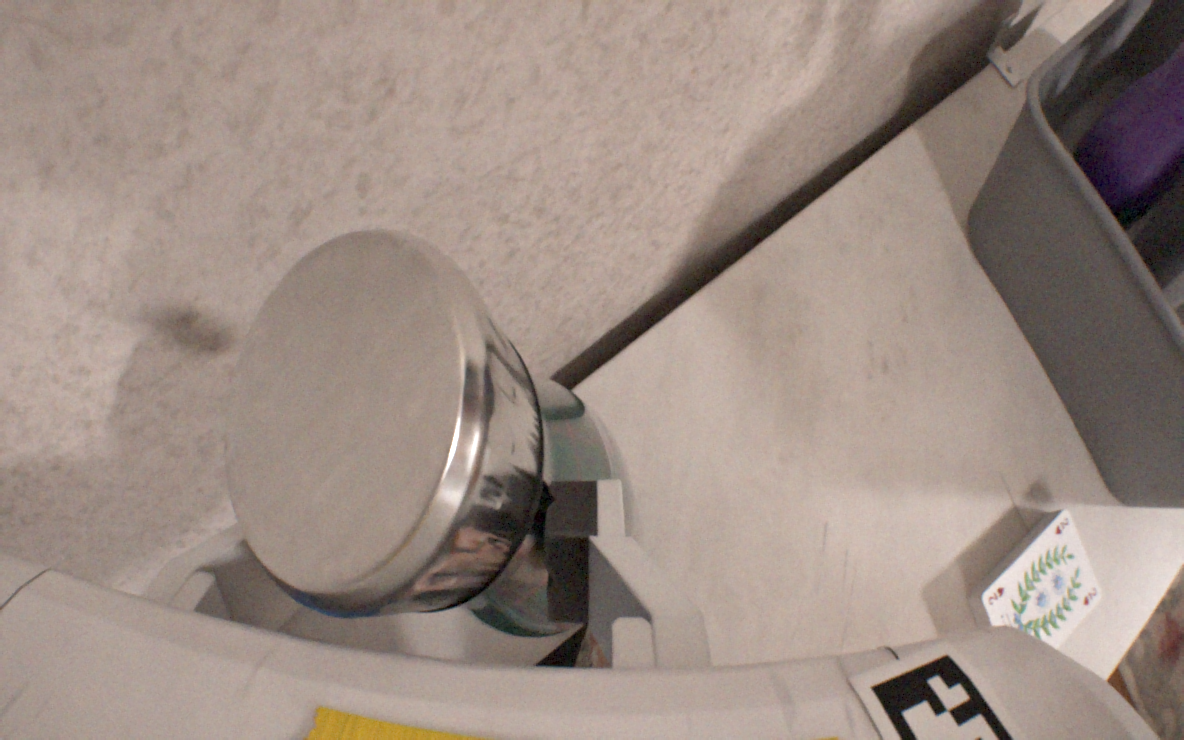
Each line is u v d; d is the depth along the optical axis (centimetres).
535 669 5.2
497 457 6.2
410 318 6.0
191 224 12.3
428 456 5.5
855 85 28.5
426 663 5.2
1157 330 16.9
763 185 32.2
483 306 6.5
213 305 14.8
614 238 27.0
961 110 32.9
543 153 19.3
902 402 28.9
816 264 32.3
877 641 25.8
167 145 10.3
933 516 26.8
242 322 16.2
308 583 5.4
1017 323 28.2
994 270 28.3
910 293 30.4
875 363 29.9
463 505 5.7
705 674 5.0
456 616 31.2
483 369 6.0
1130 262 17.1
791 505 28.9
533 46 15.3
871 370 29.8
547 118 18.0
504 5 13.6
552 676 5.1
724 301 32.9
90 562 19.0
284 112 12.0
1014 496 25.7
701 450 30.9
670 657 6.1
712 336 32.5
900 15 24.8
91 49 7.6
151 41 8.5
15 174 7.9
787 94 25.3
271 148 12.5
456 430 5.5
